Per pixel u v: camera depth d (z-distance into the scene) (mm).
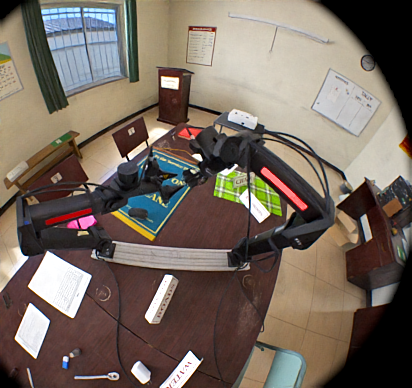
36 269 512
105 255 555
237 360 341
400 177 644
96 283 520
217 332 420
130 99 2769
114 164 2086
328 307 870
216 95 3056
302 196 221
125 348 374
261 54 1897
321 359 547
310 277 1114
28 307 397
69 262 560
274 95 2332
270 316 941
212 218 736
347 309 785
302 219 262
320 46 1150
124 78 2314
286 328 844
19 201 235
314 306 916
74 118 1965
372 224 1131
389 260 505
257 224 716
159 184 460
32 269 508
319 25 895
